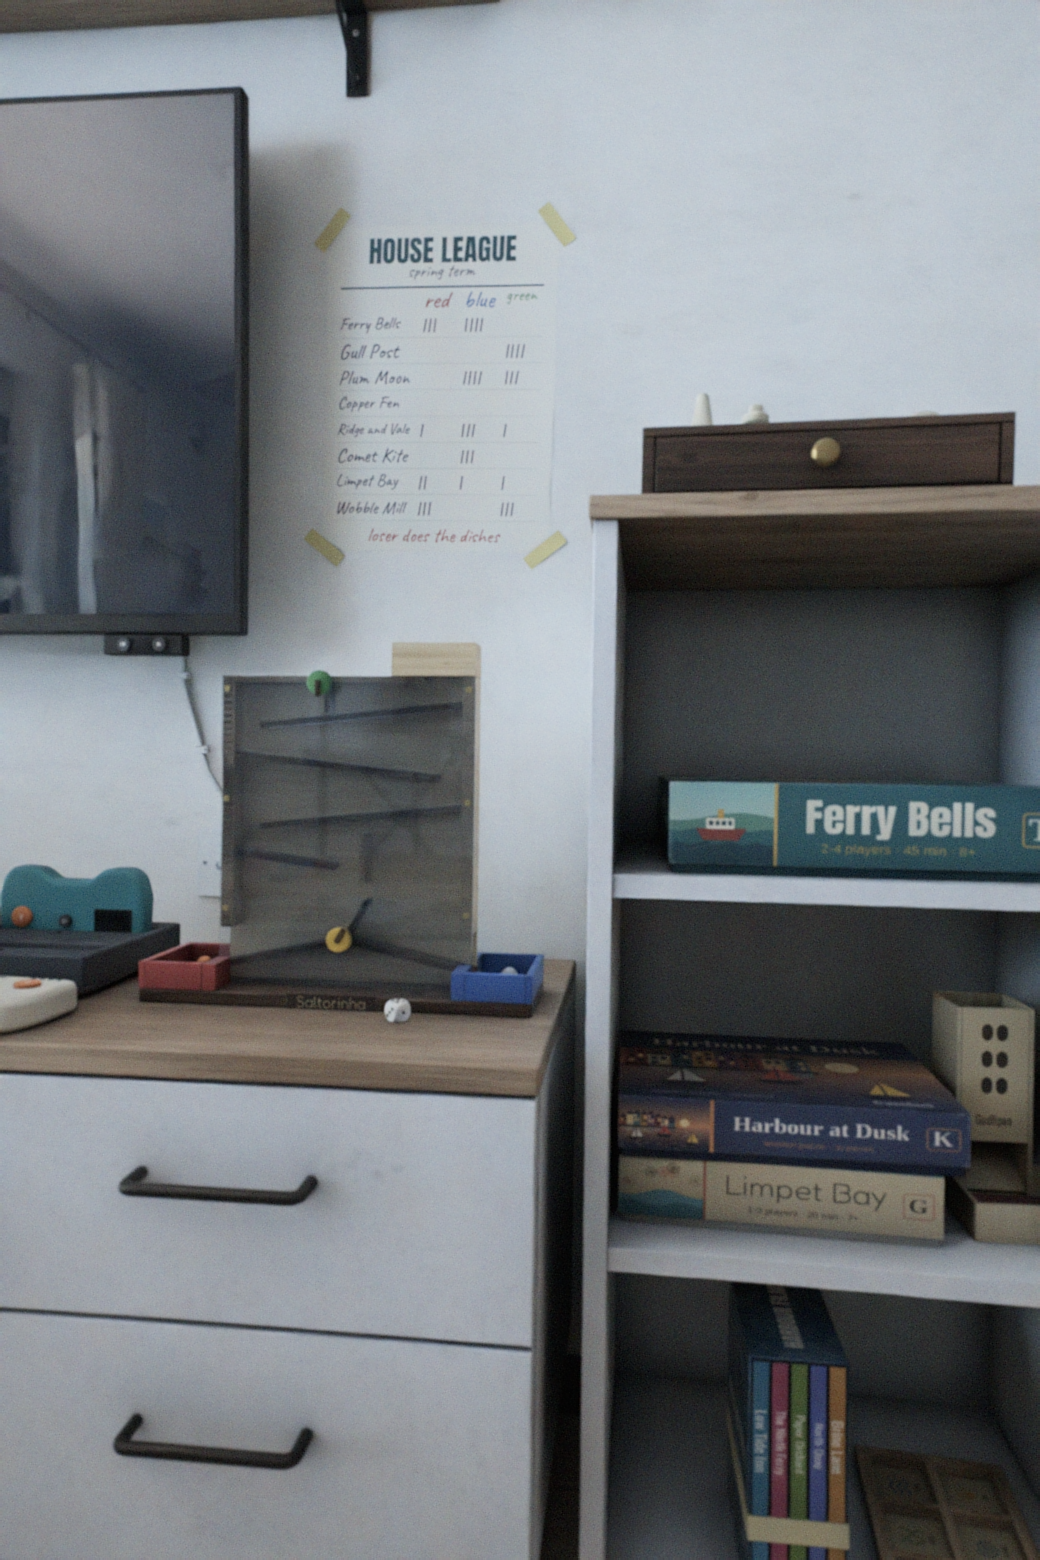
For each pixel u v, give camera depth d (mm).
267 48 1175
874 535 829
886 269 1098
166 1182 775
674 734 1112
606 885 790
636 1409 1066
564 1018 975
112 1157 780
